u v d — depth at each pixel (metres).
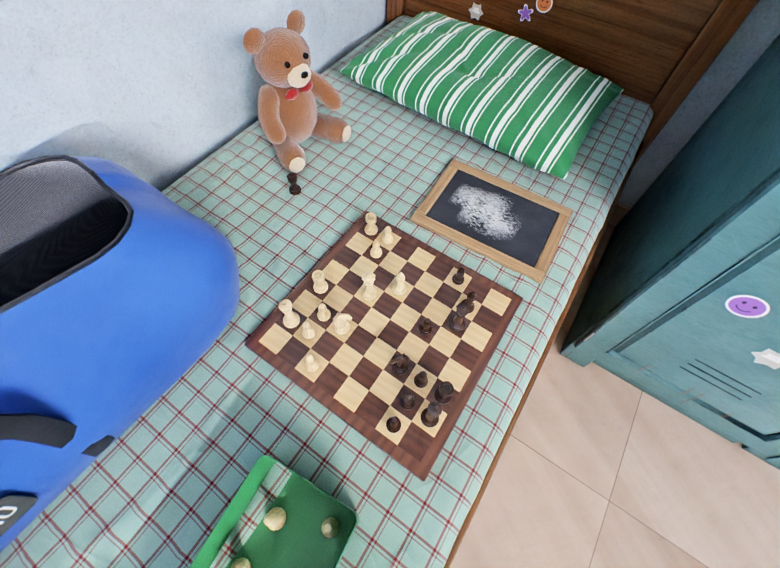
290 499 0.478
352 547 0.455
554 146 0.728
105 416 0.435
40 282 0.578
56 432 0.397
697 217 0.645
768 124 0.581
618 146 0.847
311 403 0.537
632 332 0.795
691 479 0.895
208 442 0.507
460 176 0.775
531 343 0.597
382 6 1.150
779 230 0.508
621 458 0.915
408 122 0.872
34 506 0.430
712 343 0.699
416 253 0.666
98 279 0.401
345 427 0.525
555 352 1.052
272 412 0.530
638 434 0.945
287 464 0.497
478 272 0.661
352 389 0.541
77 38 0.573
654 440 0.938
